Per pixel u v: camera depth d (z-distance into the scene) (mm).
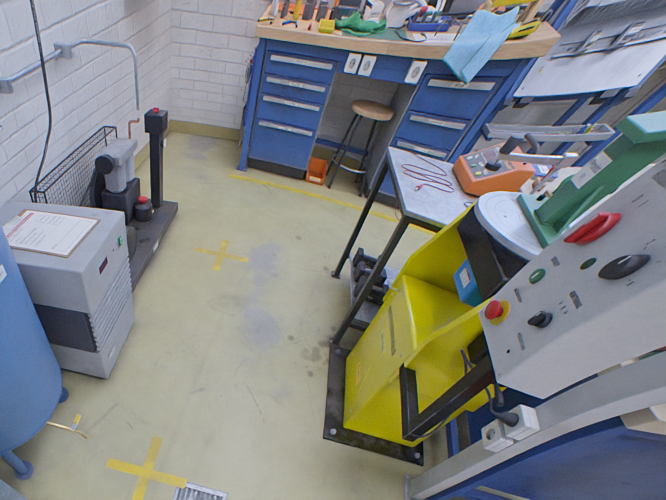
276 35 1623
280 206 2214
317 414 1489
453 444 1253
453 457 1098
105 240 1054
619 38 1631
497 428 849
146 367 1557
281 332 1681
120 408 1464
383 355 1179
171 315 1698
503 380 527
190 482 1338
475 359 797
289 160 2283
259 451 1404
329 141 2456
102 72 1522
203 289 1788
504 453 871
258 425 1454
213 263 1886
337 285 1867
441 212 995
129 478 1336
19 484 1306
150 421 1443
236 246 1968
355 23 1578
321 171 2482
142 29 1756
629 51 1659
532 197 723
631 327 386
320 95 1839
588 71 1687
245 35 2050
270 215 2149
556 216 650
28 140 1231
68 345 1332
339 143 2456
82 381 1515
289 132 2097
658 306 362
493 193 748
